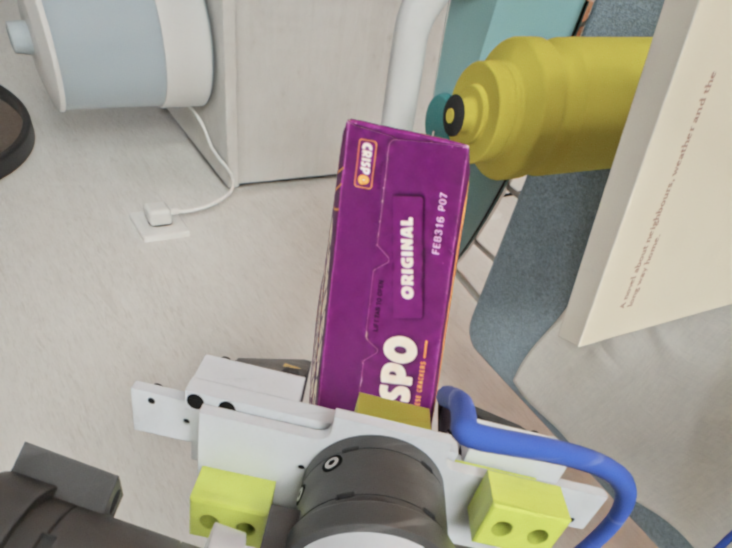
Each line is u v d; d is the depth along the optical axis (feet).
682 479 1.555
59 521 0.380
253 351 2.657
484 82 1.078
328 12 2.921
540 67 1.049
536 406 1.942
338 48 3.079
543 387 1.884
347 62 3.158
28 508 0.365
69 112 3.717
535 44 1.053
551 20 1.380
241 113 3.104
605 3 1.312
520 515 0.618
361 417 0.631
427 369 0.898
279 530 0.580
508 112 1.078
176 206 3.265
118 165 3.428
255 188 3.510
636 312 1.034
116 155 3.492
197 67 2.885
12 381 2.338
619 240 0.887
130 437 2.262
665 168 0.836
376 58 3.215
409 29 1.365
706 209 0.943
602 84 1.111
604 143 1.202
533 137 1.110
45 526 0.368
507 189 1.803
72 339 2.528
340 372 0.887
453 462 0.673
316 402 0.906
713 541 1.536
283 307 2.878
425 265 0.869
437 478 0.640
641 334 1.514
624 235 0.886
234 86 2.950
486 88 1.079
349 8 2.952
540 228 1.683
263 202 3.430
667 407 1.521
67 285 2.731
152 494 2.124
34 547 0.358
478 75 1.085
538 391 1.909
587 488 0.758
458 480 0.671
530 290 1.797
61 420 2.260
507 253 1.827
